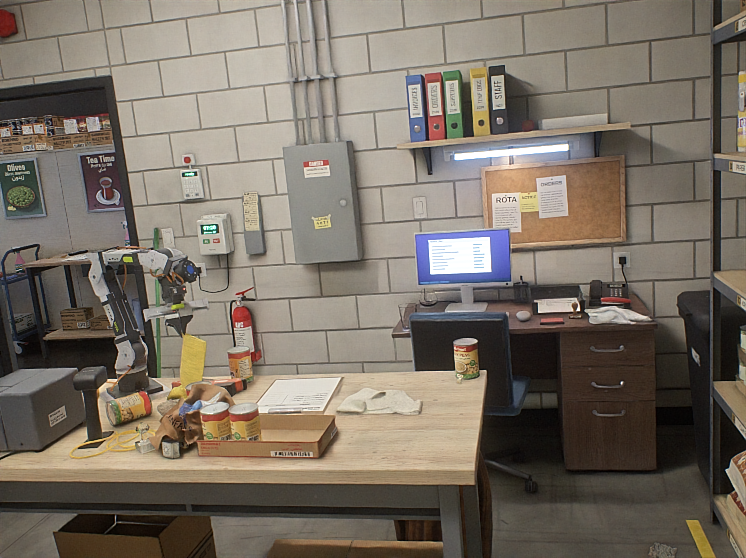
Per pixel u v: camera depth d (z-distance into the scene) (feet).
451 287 11.903
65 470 5.722
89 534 6.588
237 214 13.090
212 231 12.828
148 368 18.788
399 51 11.919
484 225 12.181
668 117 11.330
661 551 8.703
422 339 9.829
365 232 12.693
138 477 5.599
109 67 12.993
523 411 12.810
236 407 5.720
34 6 13.003
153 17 12.617
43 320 22.818
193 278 6.710
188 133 12.946
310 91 12.351
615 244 11.917
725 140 11.238
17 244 22.415
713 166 8.339
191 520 6.994
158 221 13.428
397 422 6.021
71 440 6.301
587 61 11.385
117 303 7.159
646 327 10.112
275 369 13.604
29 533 10.633
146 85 12.908
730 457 9.324
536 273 12.258
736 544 8.203
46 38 13.112
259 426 5.668
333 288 13.029
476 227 12.288
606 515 9.659
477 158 12.040
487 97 10.868
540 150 11.033
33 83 13.337
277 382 7.341
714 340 8.811
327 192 12.237
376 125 12.262
